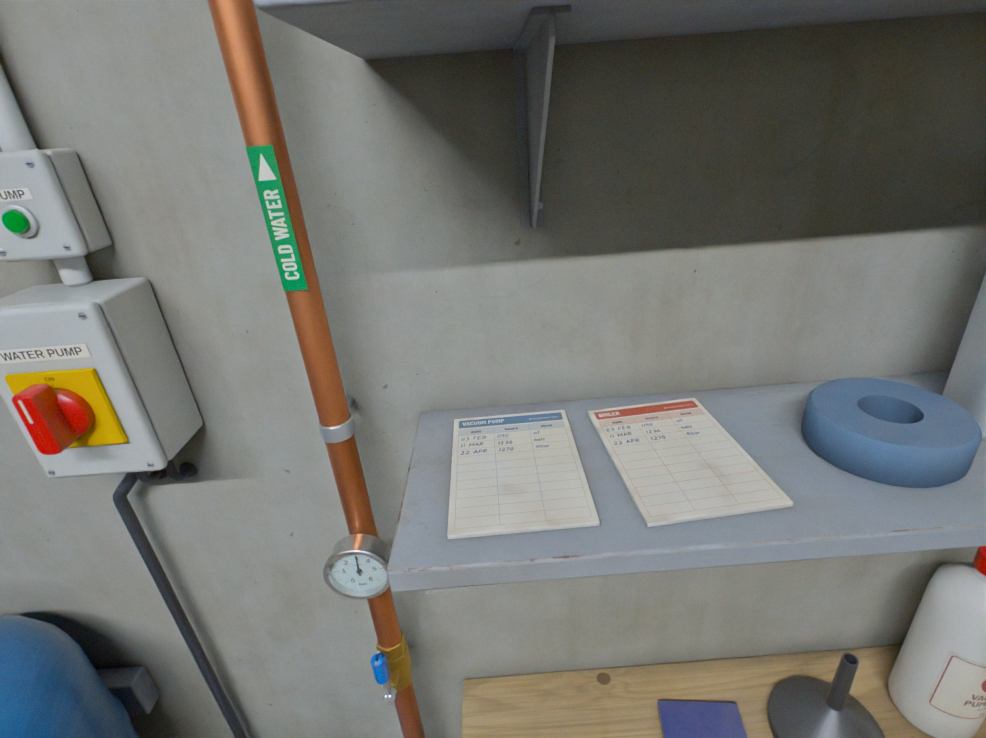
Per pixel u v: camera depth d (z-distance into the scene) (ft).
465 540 1.146
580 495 1.233
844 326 1.589
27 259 1.286
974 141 1.364
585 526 1.155
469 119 1.299
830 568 2.054
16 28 1.184
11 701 1.512
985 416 1.317
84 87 1.240
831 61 1.270
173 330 1.518
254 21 1.051
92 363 1.287
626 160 1.355
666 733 1.983
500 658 2.228
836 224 1.449
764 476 1.248
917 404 1.306
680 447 1.376
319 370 1.367
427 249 1.440
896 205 1.431
